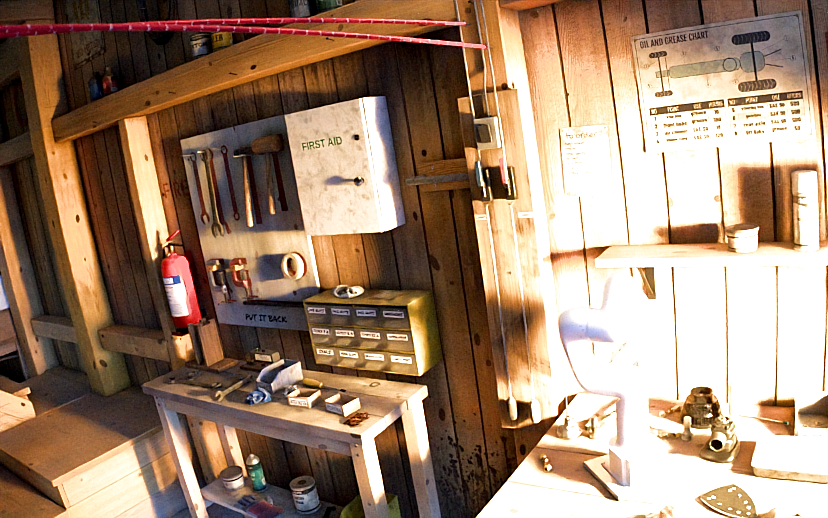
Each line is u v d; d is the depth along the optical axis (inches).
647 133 67.87
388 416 80.57
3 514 103.98
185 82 101.29
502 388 80.00
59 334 157.40
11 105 155.52
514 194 71.51
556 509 56.93
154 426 122.77
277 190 100.39
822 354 62.34
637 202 70.70
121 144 126.15
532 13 71.67
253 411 87.50
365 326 90.48
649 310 57.40
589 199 73.93
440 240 87.39
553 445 68.81
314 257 100.42
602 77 69.20
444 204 85.54
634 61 66.53
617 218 72.56
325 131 86.10
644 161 69.02
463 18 70.89
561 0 68.19
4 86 150.75
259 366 104.56
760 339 66.10
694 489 55.16
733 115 62.00
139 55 115.62
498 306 77.28
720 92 62.11
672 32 63.31
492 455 91.77
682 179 67.05
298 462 118.76
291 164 97.24
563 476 62.28
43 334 164.71
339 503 115.08
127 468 116.91
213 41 96.45
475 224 76.20
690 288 69.52
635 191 70.50
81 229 139.54
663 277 71.10
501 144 70.51
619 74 68.00
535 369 76.55
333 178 87.41
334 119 84.69
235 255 110.47
